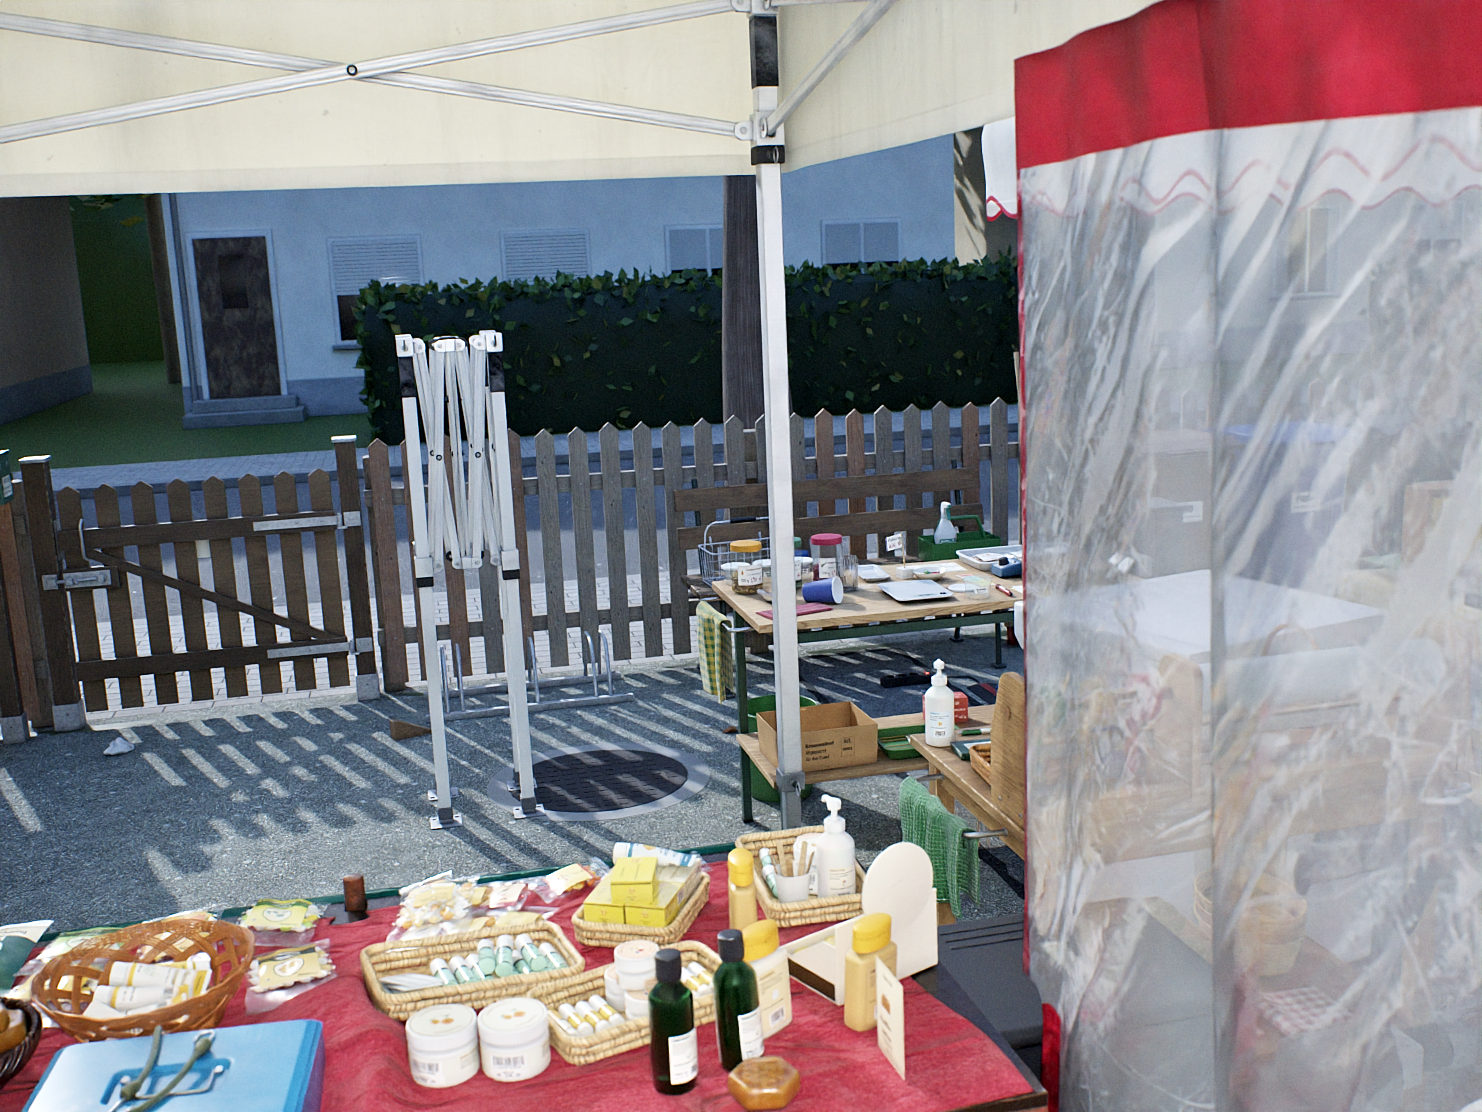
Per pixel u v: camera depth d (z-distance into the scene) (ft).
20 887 14.117
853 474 21.241
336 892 13.720
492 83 8.434
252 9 8.058
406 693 20.286
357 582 19.737
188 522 19.066
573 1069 5.625
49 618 18.871
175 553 19.188
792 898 6.803
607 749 17.531
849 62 7.428
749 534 20.473
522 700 15.268
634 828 15.009
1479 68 3.182
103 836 15.373
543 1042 5.593
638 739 17.869
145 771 17.418
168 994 5.968
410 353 14.326
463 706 18.983
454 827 15.238
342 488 19.459
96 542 18.837
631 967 5.868
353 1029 5.621
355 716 19.302
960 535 20.883
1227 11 4.059
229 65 8.085
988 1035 5.754
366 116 8.306
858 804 15.415
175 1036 5.411
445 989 5.921
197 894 13.796
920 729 14.482
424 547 14.728
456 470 14.893
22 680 19.009
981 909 12.798
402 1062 5.530
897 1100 5.319
